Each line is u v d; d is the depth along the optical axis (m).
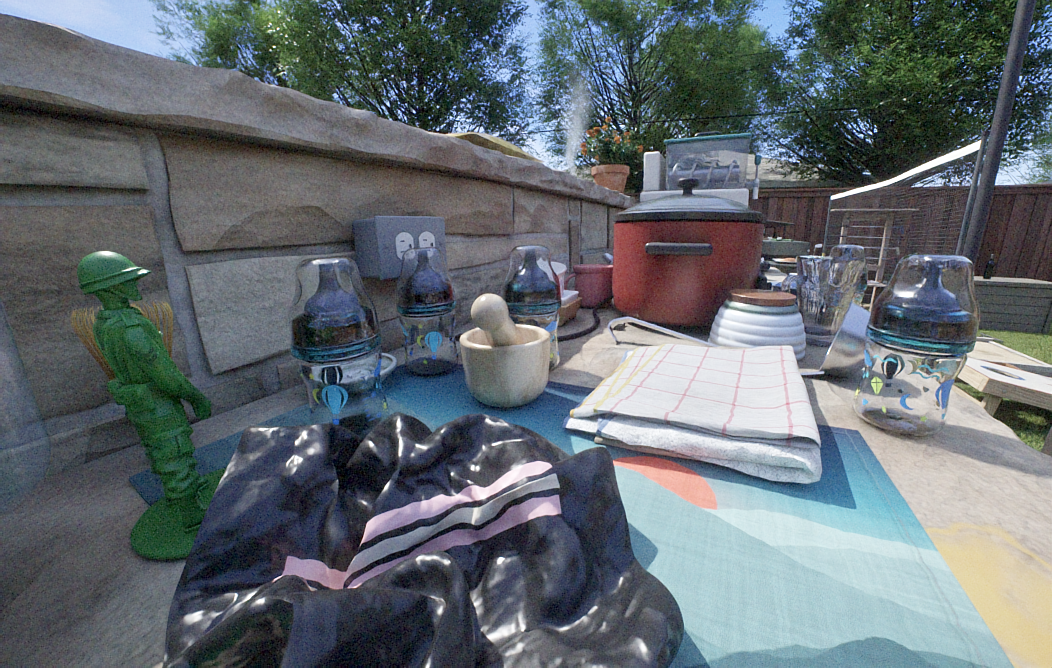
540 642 0.119
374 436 0.193
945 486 0.197
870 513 0.181
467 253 0.634
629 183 11.535
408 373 0.414
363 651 0.093
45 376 0.221
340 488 0.170
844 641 0.121
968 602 0.129
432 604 0.118
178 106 0.253
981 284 3.763
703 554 0.166
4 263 0.200
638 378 0.322
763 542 0.170
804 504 0.192
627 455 0.251
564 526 0.153
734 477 0.220
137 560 0.161
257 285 0.338
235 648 0.088
